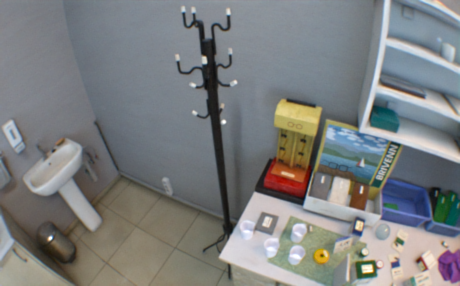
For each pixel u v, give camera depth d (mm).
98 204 2081
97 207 2050
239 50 924
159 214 1983
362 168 833
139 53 1179
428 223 726
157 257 1640
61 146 1516
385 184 930
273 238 791
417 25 497
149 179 2094
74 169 1405
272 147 1179
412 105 685
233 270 924
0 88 929
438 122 646
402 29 543
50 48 1240
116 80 1422
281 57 861
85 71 1537
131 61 1247
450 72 506
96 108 1787
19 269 818
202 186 1721
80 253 1617
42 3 985
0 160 993
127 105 1536
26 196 1309
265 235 882
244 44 896
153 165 1883
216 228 1848
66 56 1408
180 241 1759
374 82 571
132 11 1007
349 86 797
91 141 1905
